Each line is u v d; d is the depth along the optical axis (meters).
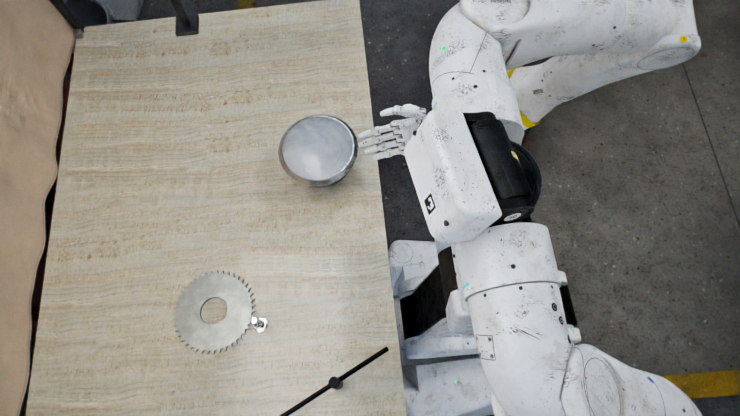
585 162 2.094
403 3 2.427
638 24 0.659
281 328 1.106
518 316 0.500
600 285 1.913
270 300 1.128
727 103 2.164
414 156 0.548
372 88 2.265
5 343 1.043
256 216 1.201
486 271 0.524
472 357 1.552
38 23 1.269
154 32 1.409
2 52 1.130
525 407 0.493
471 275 0.538
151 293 1.145
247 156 1.259
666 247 1.954
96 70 1.371
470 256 0.542
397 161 2.132
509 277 0.511
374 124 2.199
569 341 0.509
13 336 1.069
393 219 2.041
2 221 1.073
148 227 1.203
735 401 1.752
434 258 1.586
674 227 1.981
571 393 0.480
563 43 0.660
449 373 1.464
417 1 2.428
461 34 0.625
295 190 1.221
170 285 1.150
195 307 1.123
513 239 0.523
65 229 1.210
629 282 1.912
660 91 2.198
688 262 1.930
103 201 1.232
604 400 0.502
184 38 1.397
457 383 1.453
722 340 1.825
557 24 0.640
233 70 1.352
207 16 1.421
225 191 1.228
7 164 1.117
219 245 1.179
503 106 0.585
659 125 2.140
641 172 2.068
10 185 1.125
